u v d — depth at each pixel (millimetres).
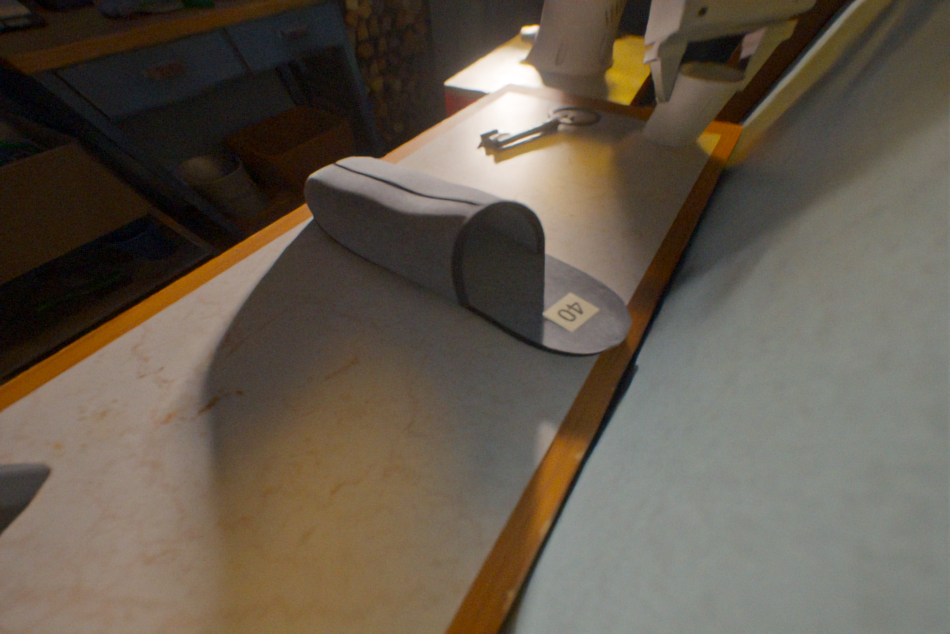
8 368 937
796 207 125
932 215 68
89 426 155
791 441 64
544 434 153
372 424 155
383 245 180
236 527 131
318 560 125
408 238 166
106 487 140
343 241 208
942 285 57
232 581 121
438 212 159
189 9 800
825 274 86
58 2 770
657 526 82
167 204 1314
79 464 145
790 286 97
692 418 98
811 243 101
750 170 218
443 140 315
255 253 223
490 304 185
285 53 976
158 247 1148
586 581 94
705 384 104
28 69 627
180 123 1235
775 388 76
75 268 1153
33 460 146
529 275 199
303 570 123
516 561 126
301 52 1010
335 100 1647
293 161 1277
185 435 152
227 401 162
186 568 124
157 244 1139
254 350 179
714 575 61
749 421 77
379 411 159
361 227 184
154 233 1119
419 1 1403
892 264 69
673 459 94
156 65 761
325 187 202
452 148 306
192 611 117
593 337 172
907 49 127
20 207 751
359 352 178
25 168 721
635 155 299
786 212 130
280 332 186
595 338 172
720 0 218
